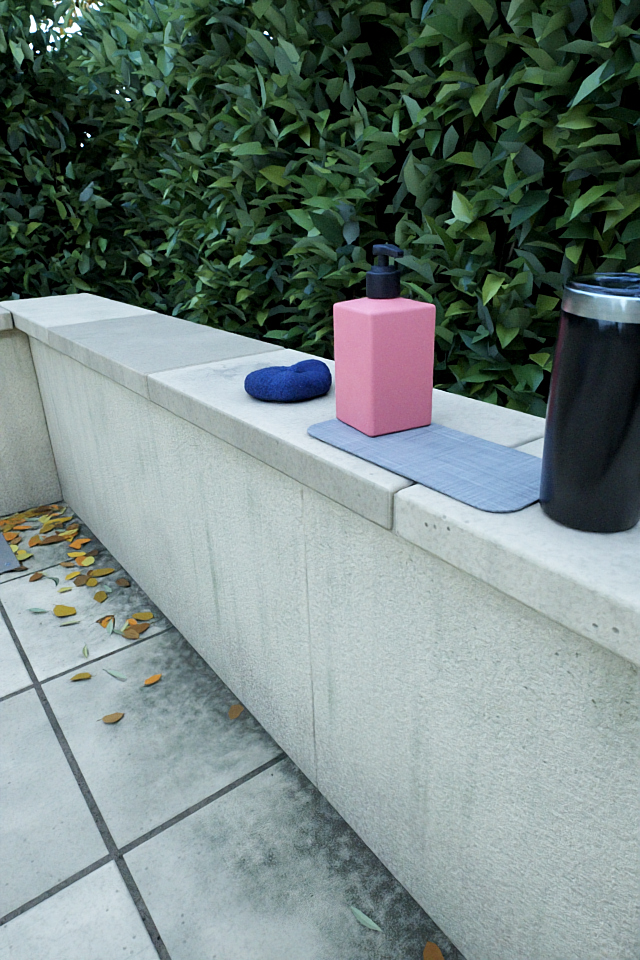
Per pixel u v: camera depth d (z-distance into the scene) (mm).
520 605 495
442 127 1068
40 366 1637
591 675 457
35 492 1798
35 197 2062
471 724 584
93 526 1630
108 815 884
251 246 1522
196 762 964
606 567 416
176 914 758
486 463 575
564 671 476
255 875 800
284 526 779
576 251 820
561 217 806
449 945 717
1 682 1142
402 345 622
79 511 1719
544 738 512
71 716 1061
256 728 1023
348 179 1078
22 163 1939
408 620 621
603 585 398
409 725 669
